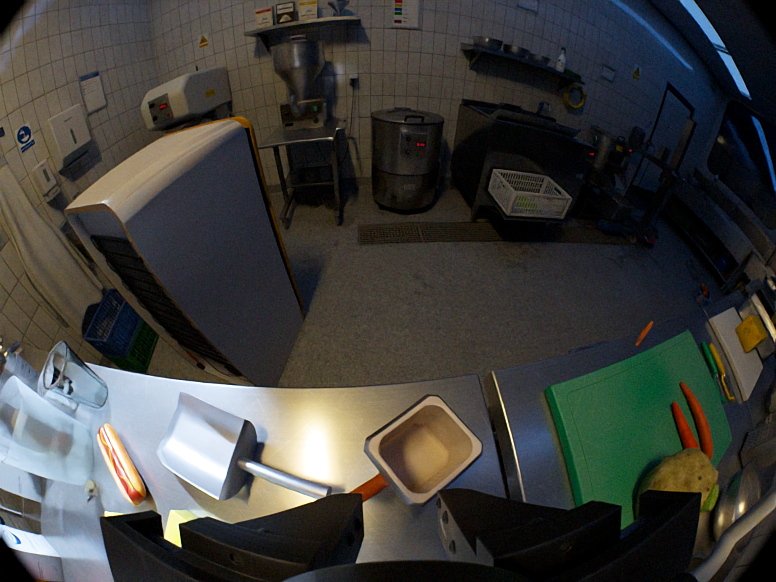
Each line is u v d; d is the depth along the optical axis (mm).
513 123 1464
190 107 1108
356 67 1638
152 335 1219
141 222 389
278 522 57
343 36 1415
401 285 1643
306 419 287
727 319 339
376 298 1568
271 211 938
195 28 1026
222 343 746
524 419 285
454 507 72
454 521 60
